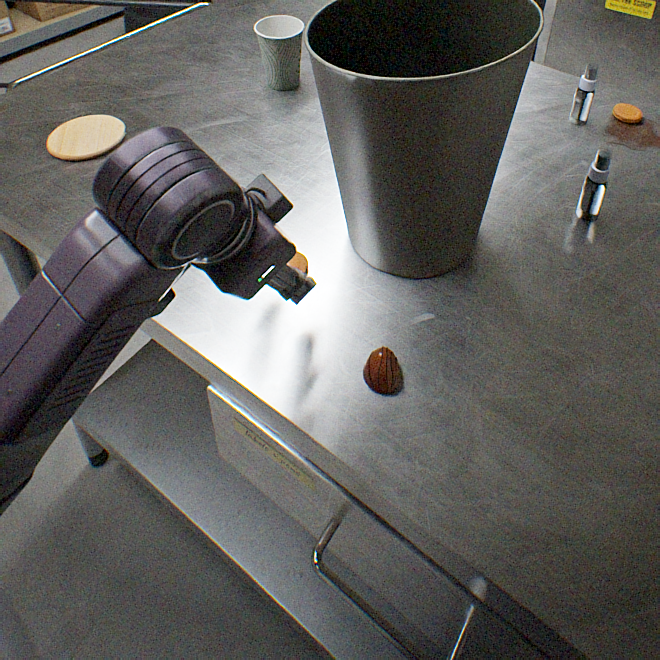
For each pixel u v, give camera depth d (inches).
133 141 15.43
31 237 29.97
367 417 23.02
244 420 24.88
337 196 32.44
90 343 15.10
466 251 28.72
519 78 24.01
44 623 46.52
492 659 21.34
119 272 14.94
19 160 33.95
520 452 22.31
